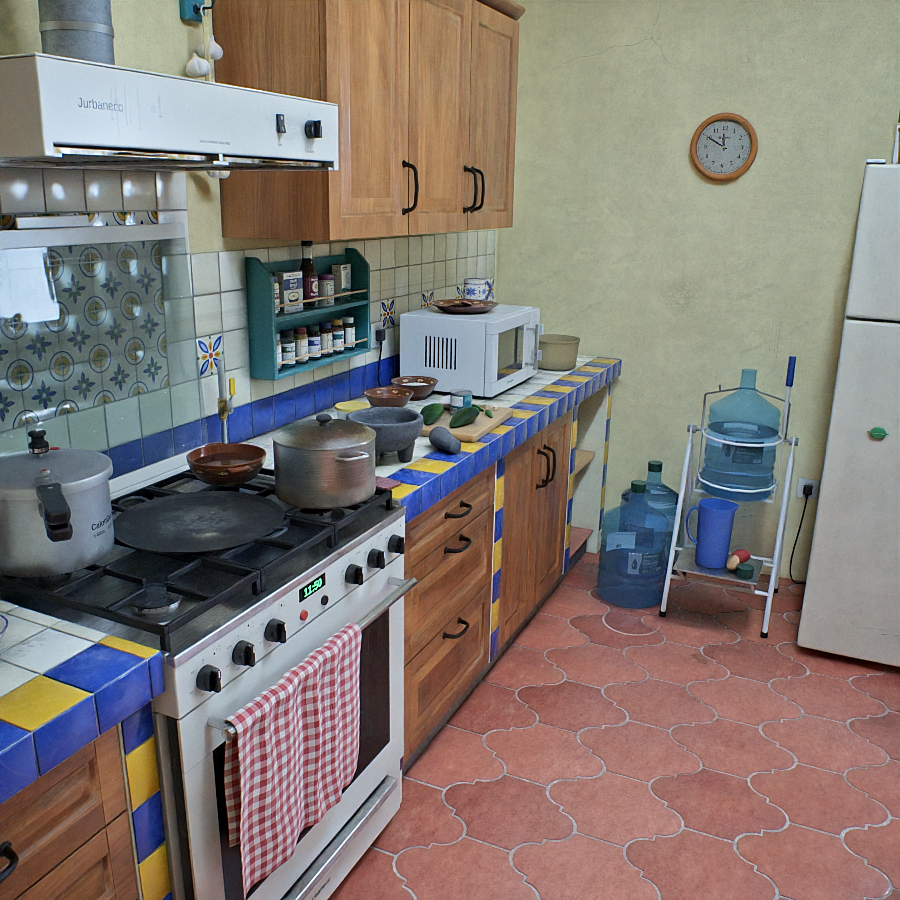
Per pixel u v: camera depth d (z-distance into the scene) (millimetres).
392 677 2037
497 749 2538
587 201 3681
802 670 2985
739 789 2373
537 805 2303
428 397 2967
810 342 3439
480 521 2552
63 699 1173
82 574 1598
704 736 2611
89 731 1191
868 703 2788
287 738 1511
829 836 2193
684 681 2911
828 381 3446
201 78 2066
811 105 3223
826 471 2871
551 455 3109
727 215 3453
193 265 2124
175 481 2033
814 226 3325
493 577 2714
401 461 2244
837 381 2788
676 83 3409
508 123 2994
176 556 1603
